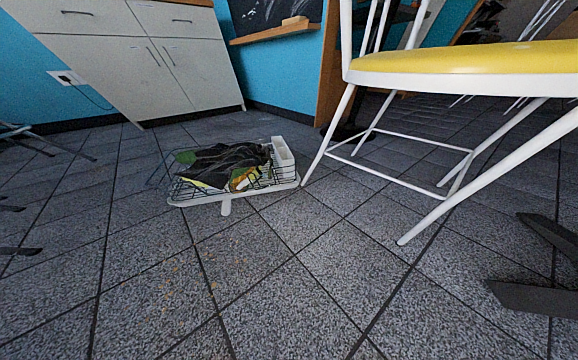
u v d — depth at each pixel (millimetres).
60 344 257
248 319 274
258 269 340
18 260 374
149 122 1130
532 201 470
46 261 370
